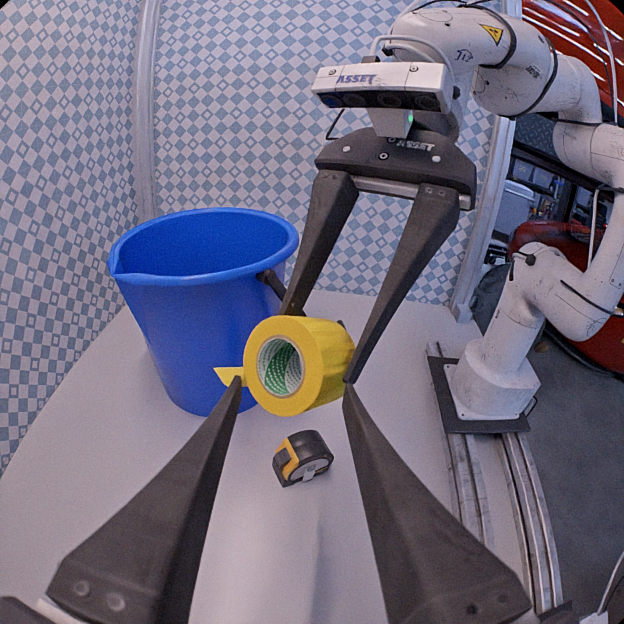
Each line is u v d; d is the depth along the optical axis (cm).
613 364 140.4
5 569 15.1
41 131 31.1
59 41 23.5
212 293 33.7
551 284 29.4
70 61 29.1
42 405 41.9
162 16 42.3
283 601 25.2
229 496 36.9
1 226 29.0
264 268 34.3
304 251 20.9
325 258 22.4
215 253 55.3
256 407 50.5
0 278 30.8
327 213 20.9
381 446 10.3
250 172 67.1
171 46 48.1
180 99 56.8
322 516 35.6
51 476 31.9
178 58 50.2
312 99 56.1
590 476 98.4
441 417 45.4
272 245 50.1
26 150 29.4
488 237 65.2
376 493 8.8
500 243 386.0
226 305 35.5
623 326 125.7
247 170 66.9
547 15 40.5
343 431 47.7
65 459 35.3
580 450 113.5
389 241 73.5
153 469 38.2
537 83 17.0
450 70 16.5
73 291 50.8
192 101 57.2
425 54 16.1
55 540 23.8
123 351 57.8
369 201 68.5
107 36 34.1
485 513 31.2
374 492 9.0
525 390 40.3
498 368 41.5
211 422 10.8
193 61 51.0
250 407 49.9
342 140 21.8
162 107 57.8
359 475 11.0
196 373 40.9
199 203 72.3
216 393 44.1
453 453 40.8
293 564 29.6
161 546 5.0
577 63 15.7
